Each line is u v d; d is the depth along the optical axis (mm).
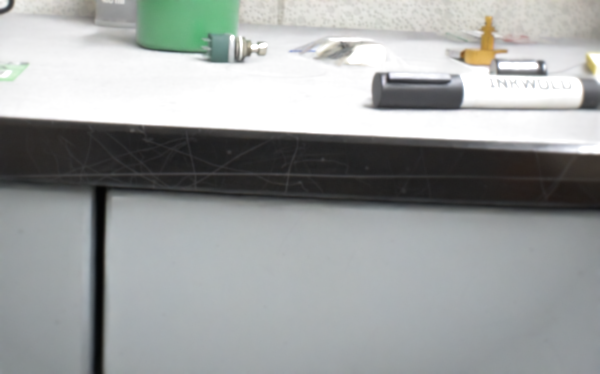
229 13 669
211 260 417
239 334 419
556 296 413
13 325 424
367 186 402
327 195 405
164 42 656
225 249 416
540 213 412
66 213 419
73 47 663
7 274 422
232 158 403
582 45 837
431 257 414
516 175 400
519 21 914
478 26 915
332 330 417
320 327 417
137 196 416
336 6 918
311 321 417
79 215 419
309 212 414
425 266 414
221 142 403
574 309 414
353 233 414
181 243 417
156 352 420
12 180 423
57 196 419
